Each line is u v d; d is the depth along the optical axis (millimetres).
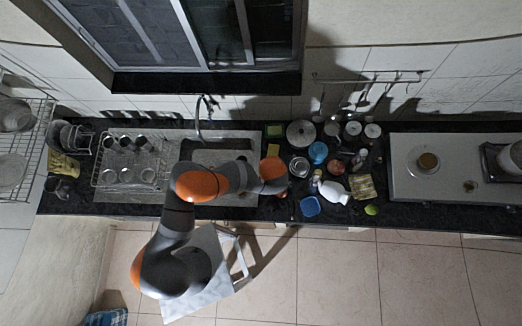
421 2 980
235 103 1654
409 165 1585
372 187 1658
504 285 2242
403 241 2366
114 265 2503
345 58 1240
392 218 1615
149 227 2568
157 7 1200
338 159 1731
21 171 1508
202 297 1559
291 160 1753
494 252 2301
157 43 1407
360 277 2319
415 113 1668
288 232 2457
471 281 2258
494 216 1580
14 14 1164
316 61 1266
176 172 1130
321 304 2289
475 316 2201
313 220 1646
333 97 1541
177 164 1169
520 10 1037
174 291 1194
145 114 1859
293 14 1247
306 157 1751
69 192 1766
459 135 1610
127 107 1780
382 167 1697
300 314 2282
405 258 2331
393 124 1763
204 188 1085
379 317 2235
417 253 2334
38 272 1853
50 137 1718
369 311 2250
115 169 1828
